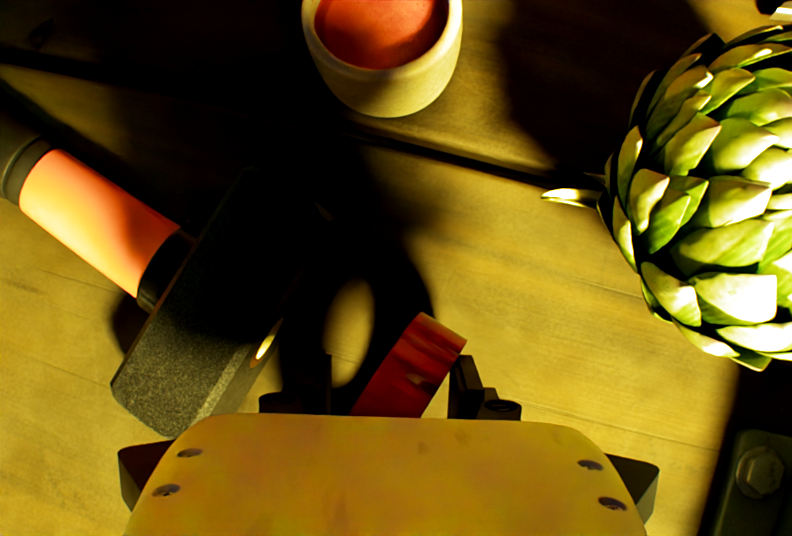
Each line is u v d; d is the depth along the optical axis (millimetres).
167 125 328
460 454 150
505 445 158
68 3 342
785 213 174
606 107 318
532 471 144
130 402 268
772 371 297
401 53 281
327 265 314
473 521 120
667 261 230
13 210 326
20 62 362
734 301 194
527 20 327
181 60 333
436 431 166
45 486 305
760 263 186
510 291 308
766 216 179
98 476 305
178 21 336
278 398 211
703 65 206
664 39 322
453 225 314
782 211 175
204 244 276
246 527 116
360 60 282
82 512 303
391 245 314
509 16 327
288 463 143
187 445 155
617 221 227
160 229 290
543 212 313
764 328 196
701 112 201
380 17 284
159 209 322
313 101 326
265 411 198
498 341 305
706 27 322
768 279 181
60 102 334
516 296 308
